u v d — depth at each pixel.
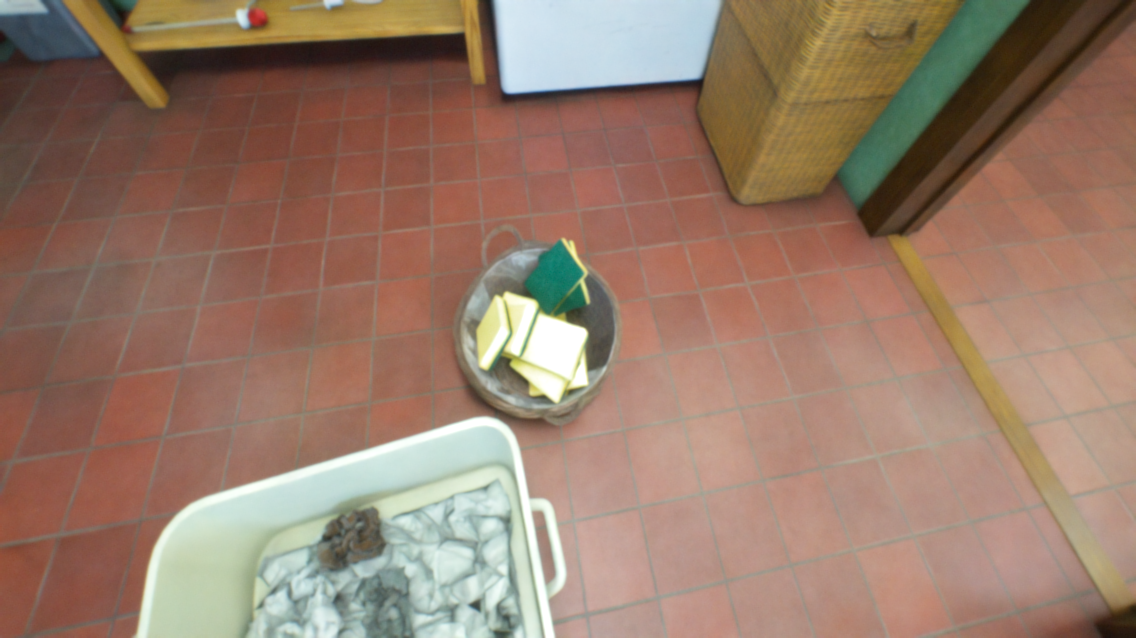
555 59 1.361
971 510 0.931
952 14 0.904
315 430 0.939
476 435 0.754
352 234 1.183
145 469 0.886
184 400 0.954
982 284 1.213
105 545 0.822
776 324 1.119
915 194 1.135
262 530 0.793
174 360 0.995
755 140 1.159
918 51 0.964
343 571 0.794
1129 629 0.794
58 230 1.141
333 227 1.190
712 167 1.373
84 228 1.148
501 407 0.843
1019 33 0.864
